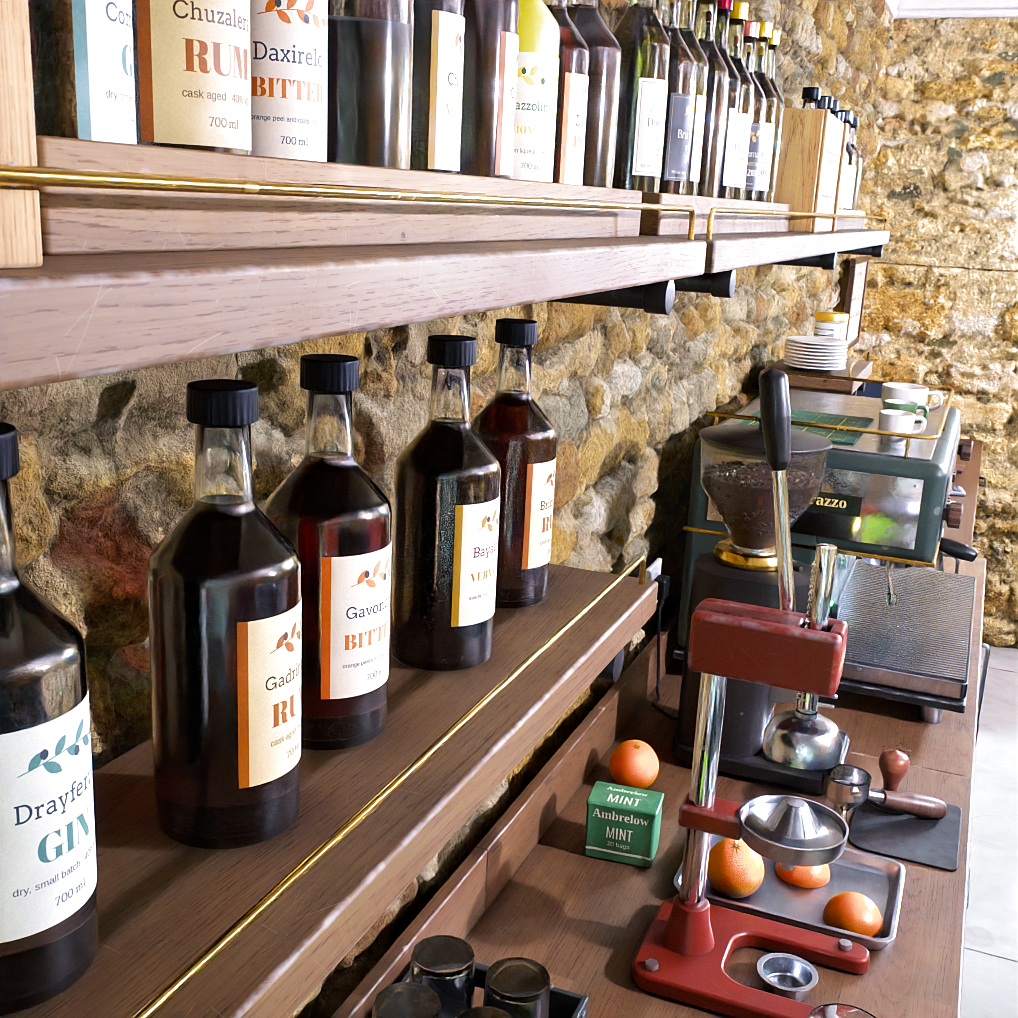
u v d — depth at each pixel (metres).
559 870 1.585
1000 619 5.077
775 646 1.253
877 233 2.764
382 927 1.321
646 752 1.788
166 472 0.868
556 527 1.688
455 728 0.774
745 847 1.526
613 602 1.133
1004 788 3.821
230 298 0.460
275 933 0.605
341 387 0.762
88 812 0.552
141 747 0.796
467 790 0.779
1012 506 4.935
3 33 0.370
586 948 1.422
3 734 0.501
